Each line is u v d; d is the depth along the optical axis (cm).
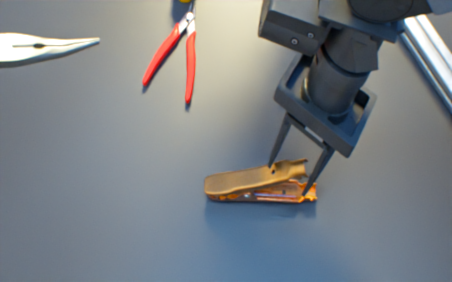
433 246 72.5
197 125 80.2
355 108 63.4
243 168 77.8
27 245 77.2
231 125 79.8
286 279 72.9
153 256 75.3
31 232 77.7
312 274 72.8
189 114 80.8
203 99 81.3
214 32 84.4
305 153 77.6
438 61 76.6
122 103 82.3
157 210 77.1
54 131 81.9
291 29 53.7
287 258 73.6
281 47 82.7
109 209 77.7
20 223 78.2
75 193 78.8
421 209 74.0
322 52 57.3
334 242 73.7
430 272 71.6
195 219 76.2
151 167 79.0
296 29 53.5
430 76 78.3
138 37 85.3
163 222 76.5
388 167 76.0
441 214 73.6
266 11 53.5
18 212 78.7
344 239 73.7
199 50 83.7
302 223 74.8
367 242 73.3
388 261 72.4
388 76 79.9
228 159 78.3
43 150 81.2
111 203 77.9
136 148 80.0
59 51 56.2
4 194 79.7
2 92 84.5
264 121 79.5
